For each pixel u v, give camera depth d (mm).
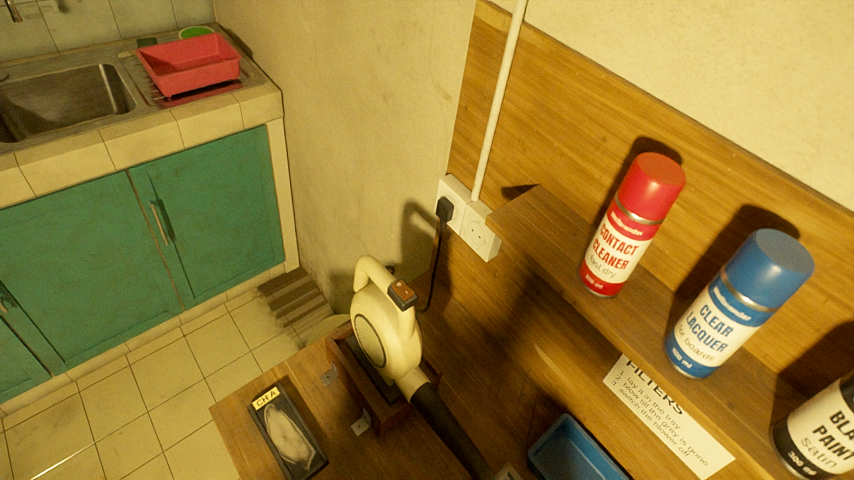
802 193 510
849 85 461
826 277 521
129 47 1682
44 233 1365
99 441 1637
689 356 565
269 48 1590
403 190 1226
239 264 1971
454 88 922
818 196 502
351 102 1274
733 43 525
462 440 803
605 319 628
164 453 1639
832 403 468
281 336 2000
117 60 1615
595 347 850
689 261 643
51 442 1616
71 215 1388
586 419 946
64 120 1610
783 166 530
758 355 615
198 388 1806
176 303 1849
